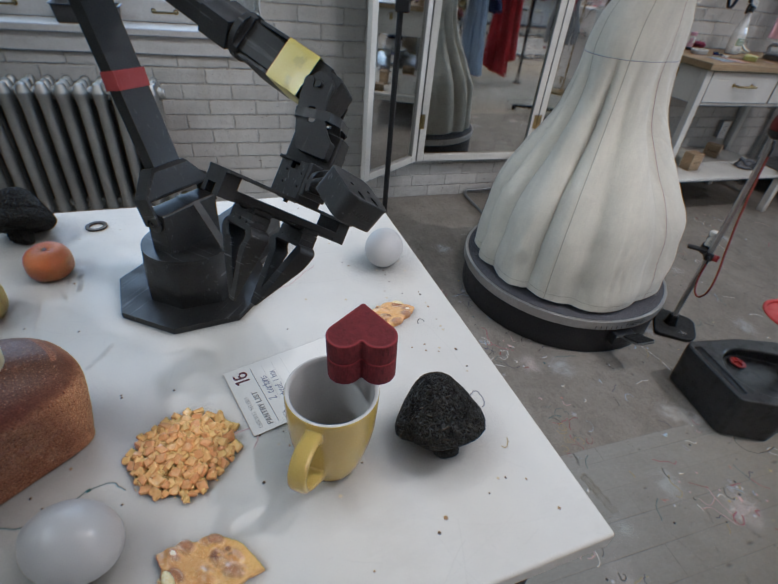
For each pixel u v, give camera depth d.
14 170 1.894
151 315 0.633
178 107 2.148
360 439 0.425
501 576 0.414
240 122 2.266
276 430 0.514
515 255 1.726
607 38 1.440
